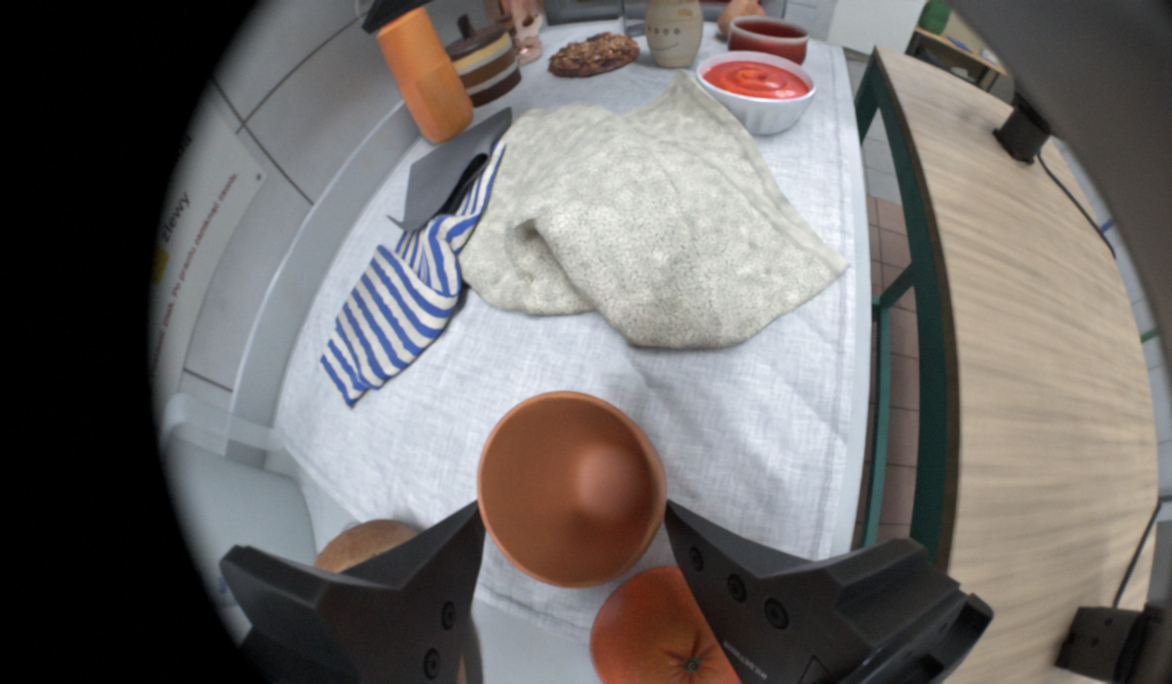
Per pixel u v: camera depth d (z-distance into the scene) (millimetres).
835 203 224
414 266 184
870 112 484
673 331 158
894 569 52
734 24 256
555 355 171
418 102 186
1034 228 247
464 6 225
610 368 170
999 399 176
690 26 245
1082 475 155
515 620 117
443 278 165
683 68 293
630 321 156
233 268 78
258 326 108
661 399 166
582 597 126
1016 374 183
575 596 126
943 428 188
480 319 175
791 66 239
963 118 316
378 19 79
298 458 119
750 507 149
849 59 2144
